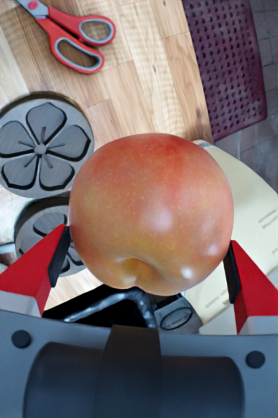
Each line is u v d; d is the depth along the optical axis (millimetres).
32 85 340
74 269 476
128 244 119
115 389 57
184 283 130
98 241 126
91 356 67
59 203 410
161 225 115
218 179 129
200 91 429
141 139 136
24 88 338
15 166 370
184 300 2191
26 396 54
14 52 308
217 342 86
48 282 131
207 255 122
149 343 77
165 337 87
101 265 135
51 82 347
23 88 337
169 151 128
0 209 411
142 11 334
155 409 54
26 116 338
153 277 137
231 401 56
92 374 61
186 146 134
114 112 401
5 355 76
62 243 144
